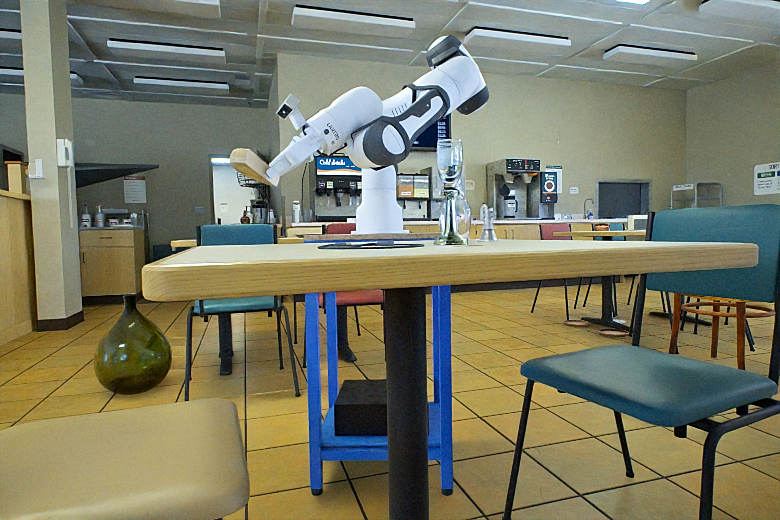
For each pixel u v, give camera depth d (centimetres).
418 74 638.9
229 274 41.4
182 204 806.1
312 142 95.3
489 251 53.1
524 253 51.3
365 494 140.6
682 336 335.8
